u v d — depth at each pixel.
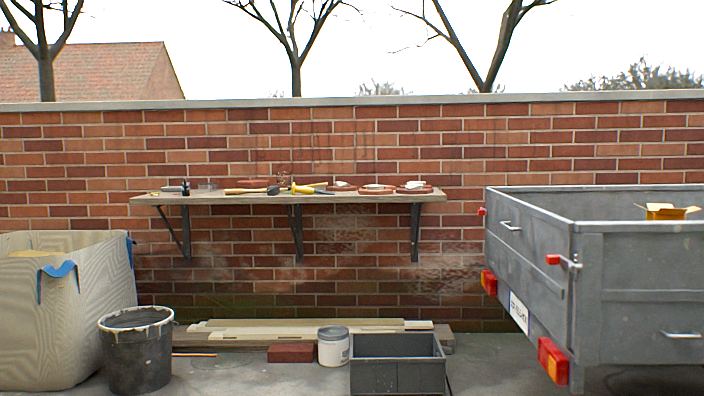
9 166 2.911
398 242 2.850
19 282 2.193
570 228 1.353
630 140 2.725
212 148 2.843
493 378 2.327
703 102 2.687
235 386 2.291
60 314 2.221
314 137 2.805
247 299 2.924
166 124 2.839
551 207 2.374
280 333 2.643
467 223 2.817
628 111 2.710
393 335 2.432
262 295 2.918
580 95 2.699
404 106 2.763
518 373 2.373
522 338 2.788
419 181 2.690
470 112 2.751
